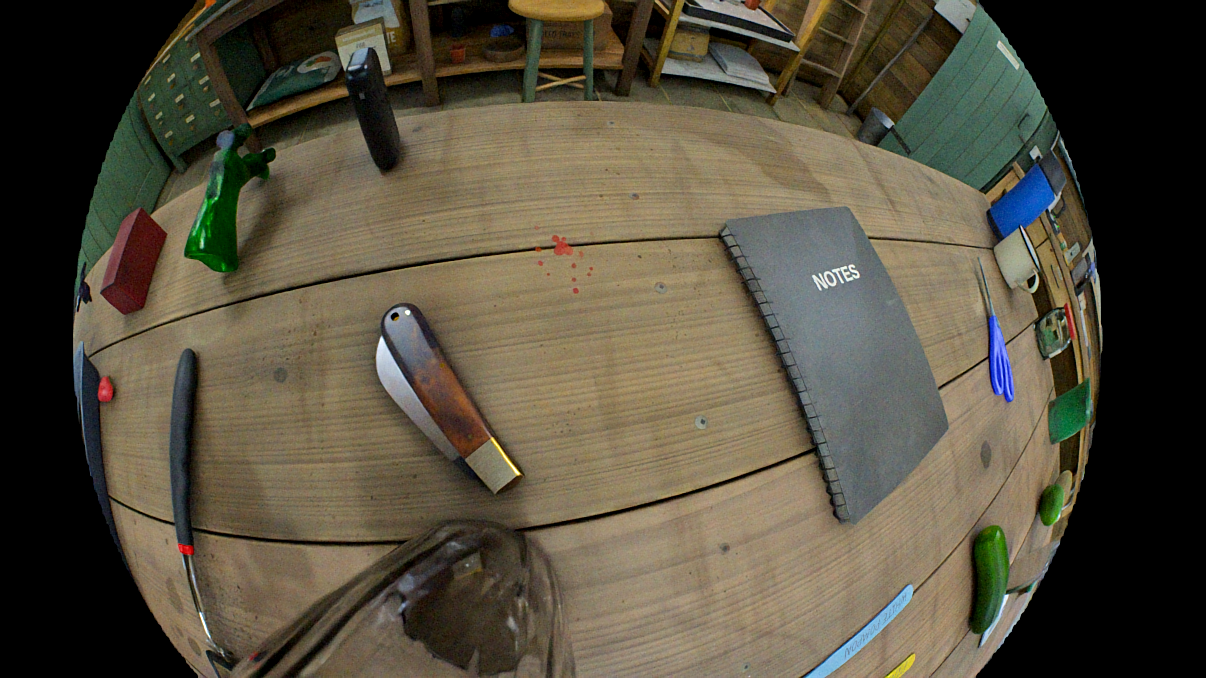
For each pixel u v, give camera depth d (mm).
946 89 976
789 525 174
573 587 152
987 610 121
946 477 197
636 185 242
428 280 197
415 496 157
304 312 180
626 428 184
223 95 790
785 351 205
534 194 227
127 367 132
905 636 146
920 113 1222
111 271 106
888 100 1659
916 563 169
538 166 237
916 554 172
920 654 137
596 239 221
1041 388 278
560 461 174
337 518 146
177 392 131
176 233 179
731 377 202
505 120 252
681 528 168
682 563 162
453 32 1294
